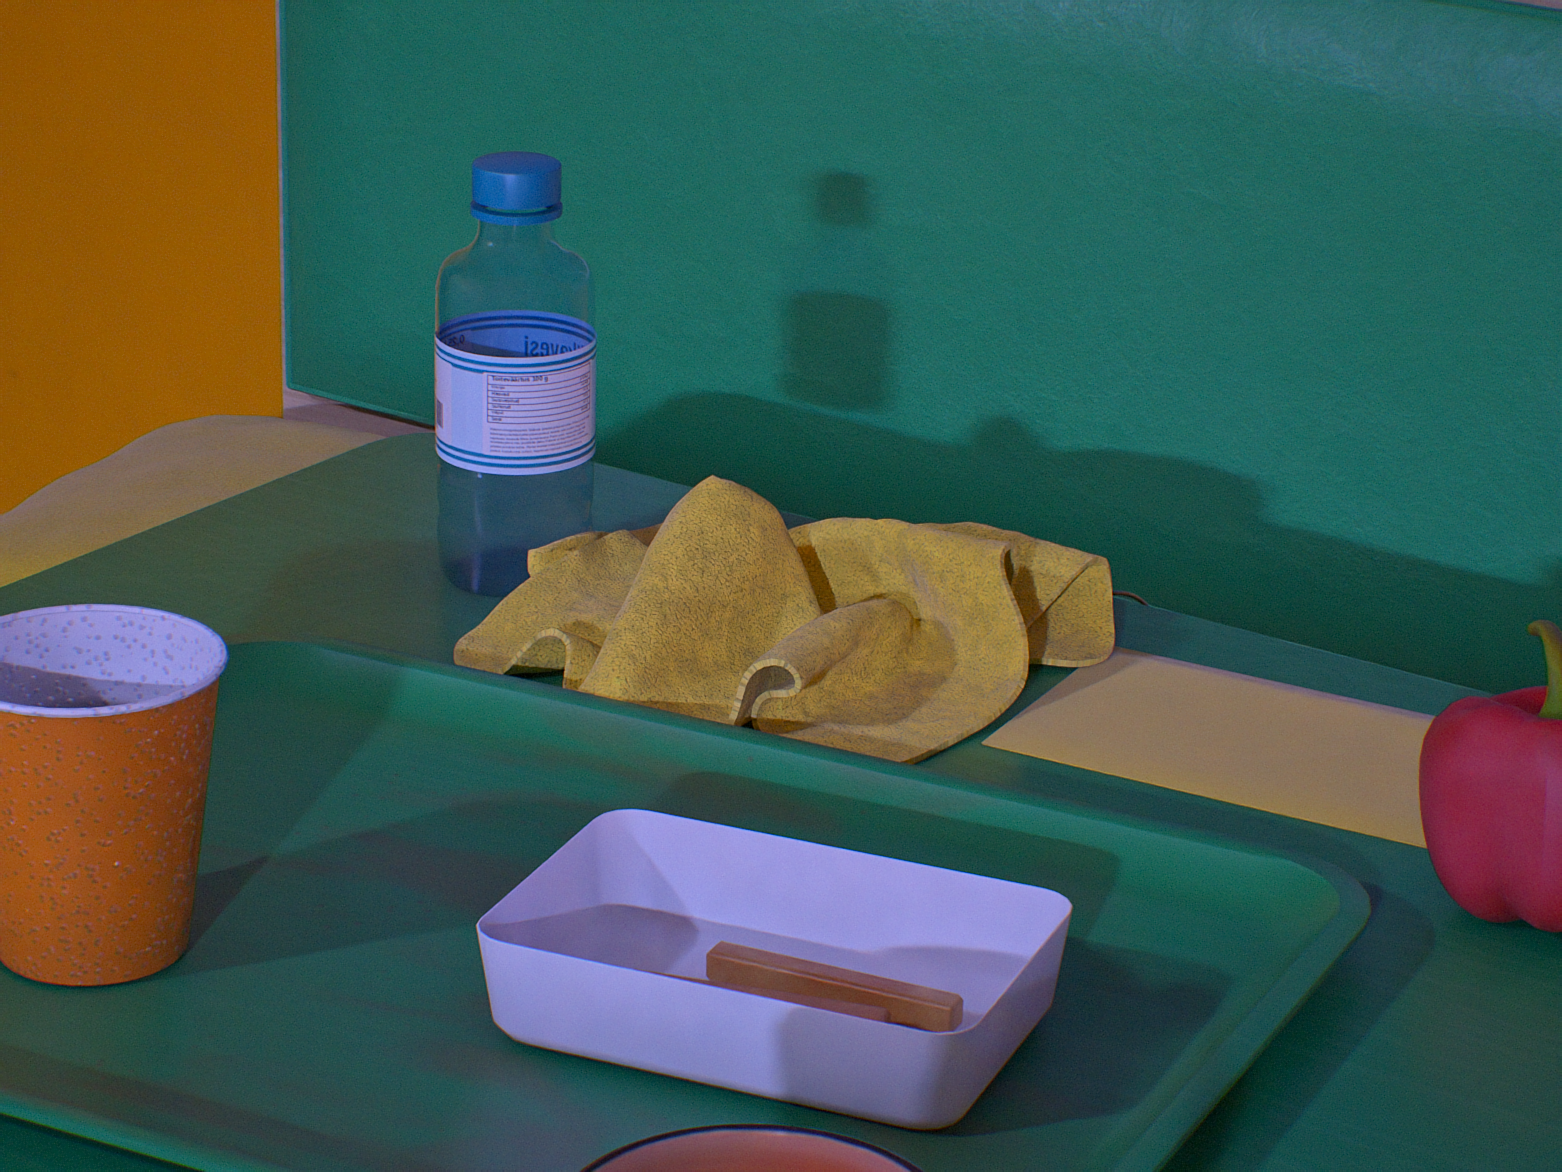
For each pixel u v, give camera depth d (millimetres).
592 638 1439
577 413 1474
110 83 2570
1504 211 1956
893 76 2136
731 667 1408
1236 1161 1107
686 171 2235
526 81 2282
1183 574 2122
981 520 2186
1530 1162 1111
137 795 1155
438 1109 1117
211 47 2512
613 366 2303
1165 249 2074
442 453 1483
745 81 2193
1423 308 1997
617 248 2280
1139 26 2045
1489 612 2023
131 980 1186
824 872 1202
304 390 2473
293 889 1246
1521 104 1936
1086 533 2149
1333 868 1249
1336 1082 1152
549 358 1458
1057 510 2155
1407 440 2023
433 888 1249
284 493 1590
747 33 2183
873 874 1196
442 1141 1100
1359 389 2032
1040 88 2087
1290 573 2084
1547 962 1228
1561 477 1980
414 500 1586
